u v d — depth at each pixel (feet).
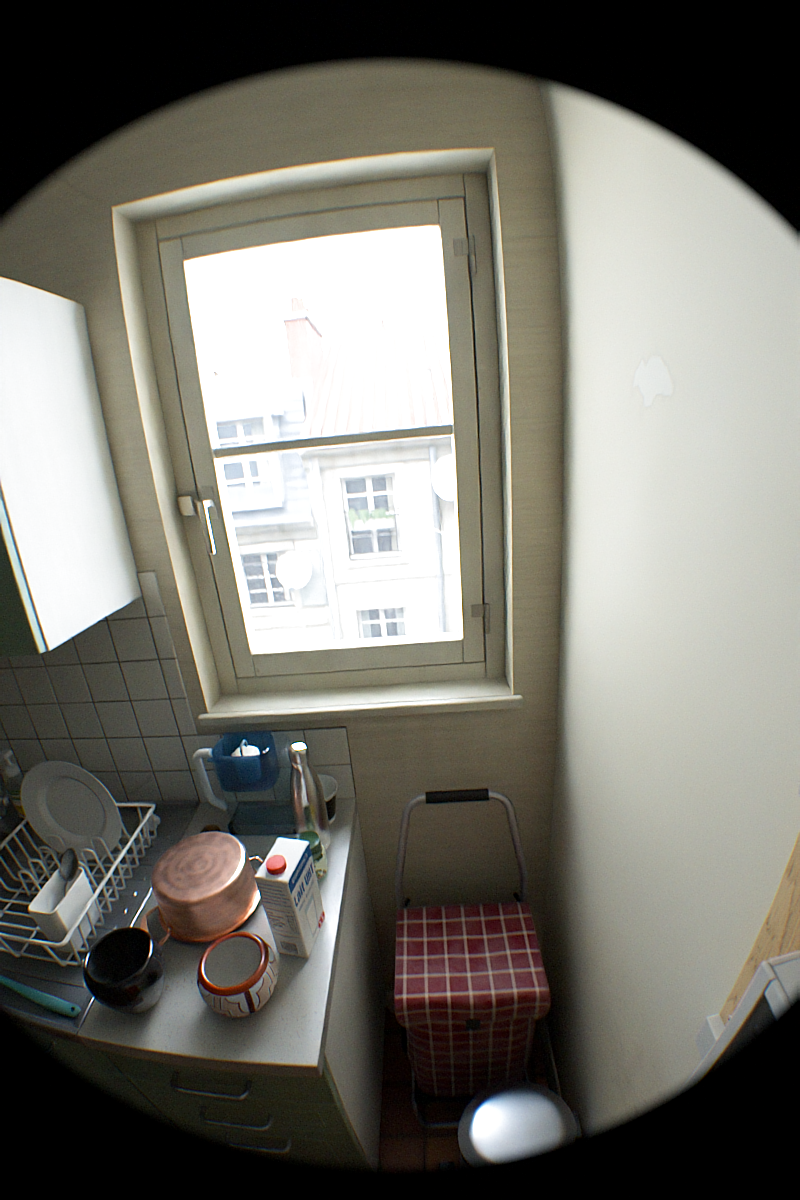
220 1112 2.414
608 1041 2.509
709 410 1.414
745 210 1.031
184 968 2.504
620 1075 2.258
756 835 1.304
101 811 3.245
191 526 3.463
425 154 2.426
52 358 2.441
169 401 3.178
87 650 3.471
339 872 3.129
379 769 3.754
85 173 2.420
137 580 3.265
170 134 2.357
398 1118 3.727
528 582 3.216
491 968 3.143
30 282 2.656
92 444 2.817
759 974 0.762
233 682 3.875
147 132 2.342
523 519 3.079
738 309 1.190
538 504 3.045
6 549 2.134
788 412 1.075
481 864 4.052
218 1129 2.555
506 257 2.581
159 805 3.866
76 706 3.640
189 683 3.558
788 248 0.922
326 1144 2.522
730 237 1.139
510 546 3.186
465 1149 2.530
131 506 3.132
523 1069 3.443
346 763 3.714
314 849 2.981
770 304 1.057
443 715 3.575
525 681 3.459
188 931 2.612
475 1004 2.935
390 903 4.246
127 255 2.733
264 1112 2.359
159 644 3.432
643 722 2.094
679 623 1.736
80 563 2.673
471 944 3.346
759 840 1.289
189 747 3.719
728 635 1.434
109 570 2.951
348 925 3.081
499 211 2.497
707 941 1.547
